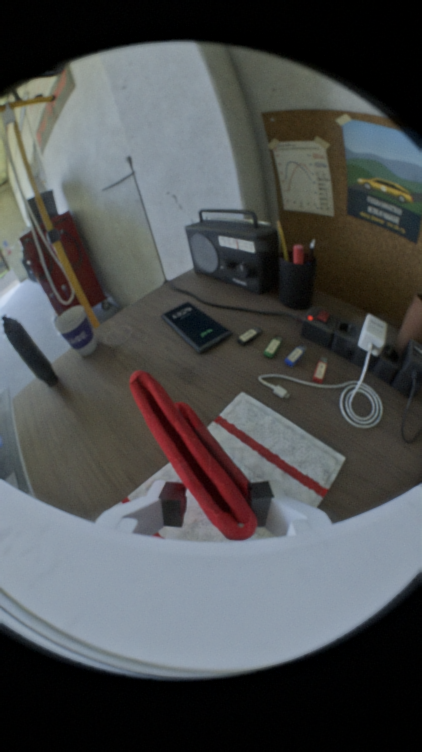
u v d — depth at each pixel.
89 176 0.948
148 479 0.242
